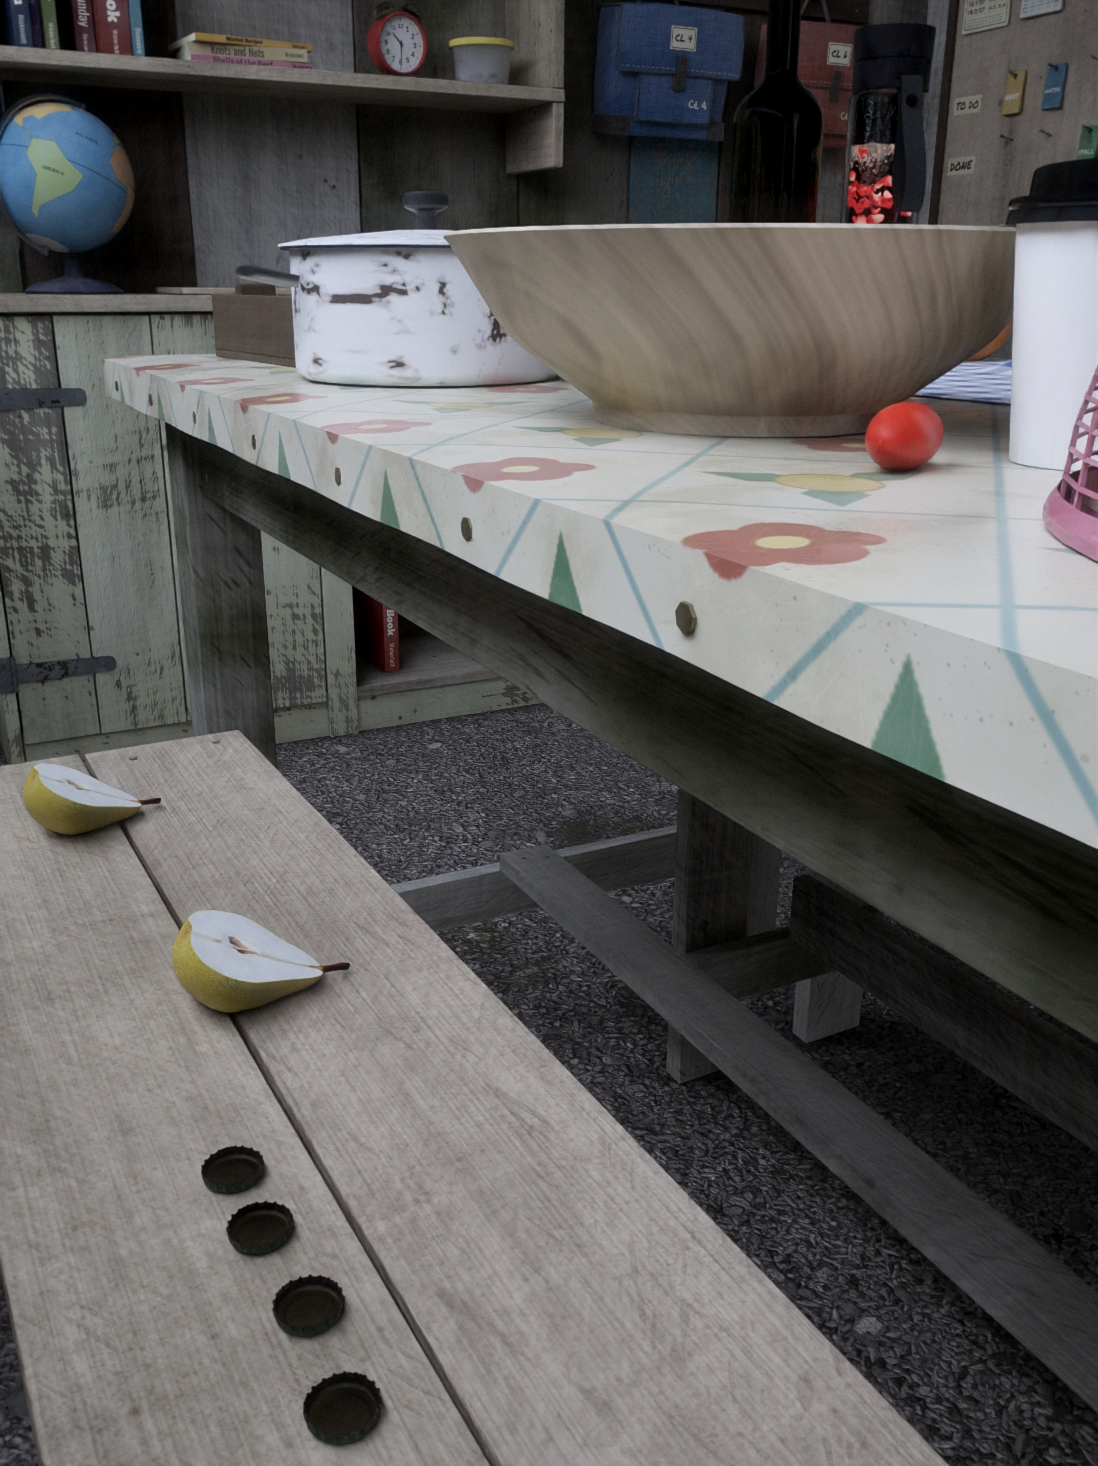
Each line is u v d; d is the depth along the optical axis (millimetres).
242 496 1049
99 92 2279
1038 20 2713
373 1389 480
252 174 2434
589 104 2694
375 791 2249
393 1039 707
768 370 555
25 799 948
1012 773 268
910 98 1028
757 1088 1063
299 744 2474
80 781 977
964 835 367
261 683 1260
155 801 1010
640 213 2820
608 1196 586
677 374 568
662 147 2797
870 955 1283
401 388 859
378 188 2549
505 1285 535
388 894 873
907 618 288
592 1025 1546
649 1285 535
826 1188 1270
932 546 353
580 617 556
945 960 1214
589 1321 516
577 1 2618
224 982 699
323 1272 540
